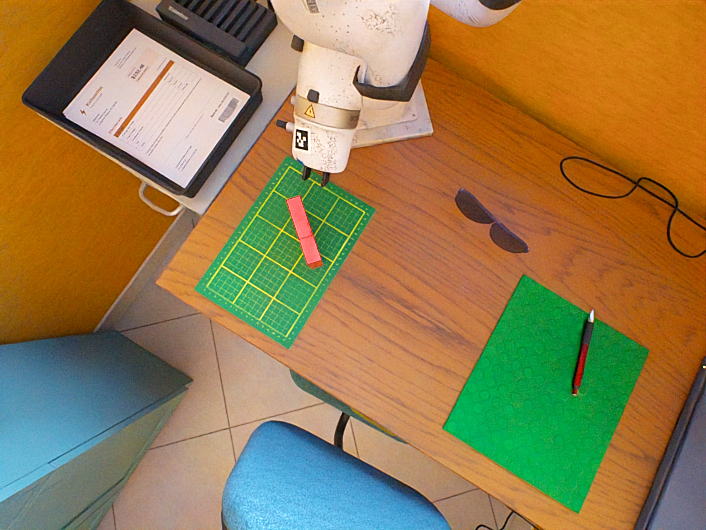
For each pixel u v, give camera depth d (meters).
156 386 0.992
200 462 1.131
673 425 0.492
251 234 0.498
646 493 0.476
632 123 0.514
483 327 0.499
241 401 1.166
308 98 0.318
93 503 0.871
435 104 0.549
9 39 0.505
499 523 1.152
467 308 0.502
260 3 0.627
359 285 0.498
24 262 0.735
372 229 0.512
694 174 0.532
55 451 0.603
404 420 0.473
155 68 0.590
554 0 0.426
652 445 0.487
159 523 1.097
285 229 0.502
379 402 0.475
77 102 0.574
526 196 0.534
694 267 0.531
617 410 0.488
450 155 0.537
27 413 0.644
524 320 0.501
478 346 0.494
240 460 0.405
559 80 0.517
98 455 0.730
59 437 0.635
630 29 0.409
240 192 0.510
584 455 0.476
